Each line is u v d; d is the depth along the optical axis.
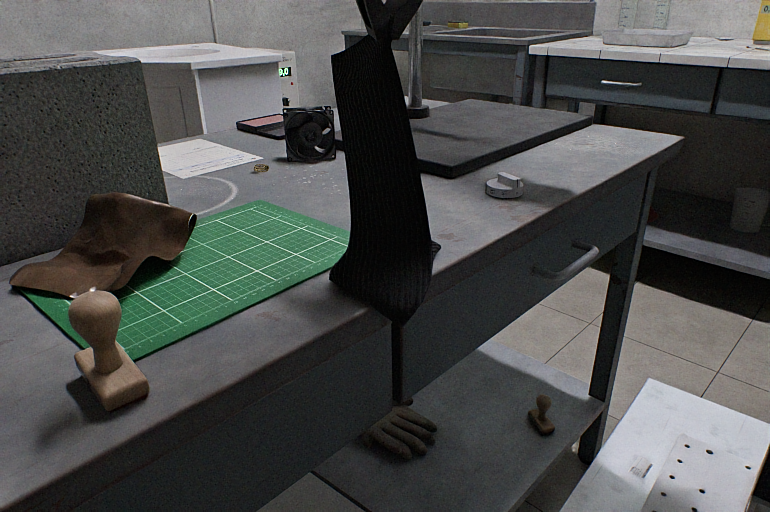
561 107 2.810
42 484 0.322
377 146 0.497
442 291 0.570
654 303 2.031
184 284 0.531
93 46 2.490
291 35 3.213
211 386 0.398
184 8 2.730
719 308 1.992
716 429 0.803
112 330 0.369
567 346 1.799
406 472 1.089
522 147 0.939
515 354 1.431
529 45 2.245
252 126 1.091
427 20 3.184
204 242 0.619
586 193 0.764
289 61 2.563
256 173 0.861
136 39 2.612
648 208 1.078
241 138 1.067
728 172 2.384
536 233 0.688
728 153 2.361
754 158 2.301
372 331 0.504
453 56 2.543
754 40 1.996
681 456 0.745
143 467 0.367
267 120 1.144
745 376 1.647
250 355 0.431
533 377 1.345
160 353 0.436
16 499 0.313
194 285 0.529
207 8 2.813
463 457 1.121
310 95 3.437
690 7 2.285
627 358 1.736
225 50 1.720
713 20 2.244
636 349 1.778
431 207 0.714
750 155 2.308
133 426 0.363
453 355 0.689
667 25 2.364
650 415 0.831
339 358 0.530
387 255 0.504
